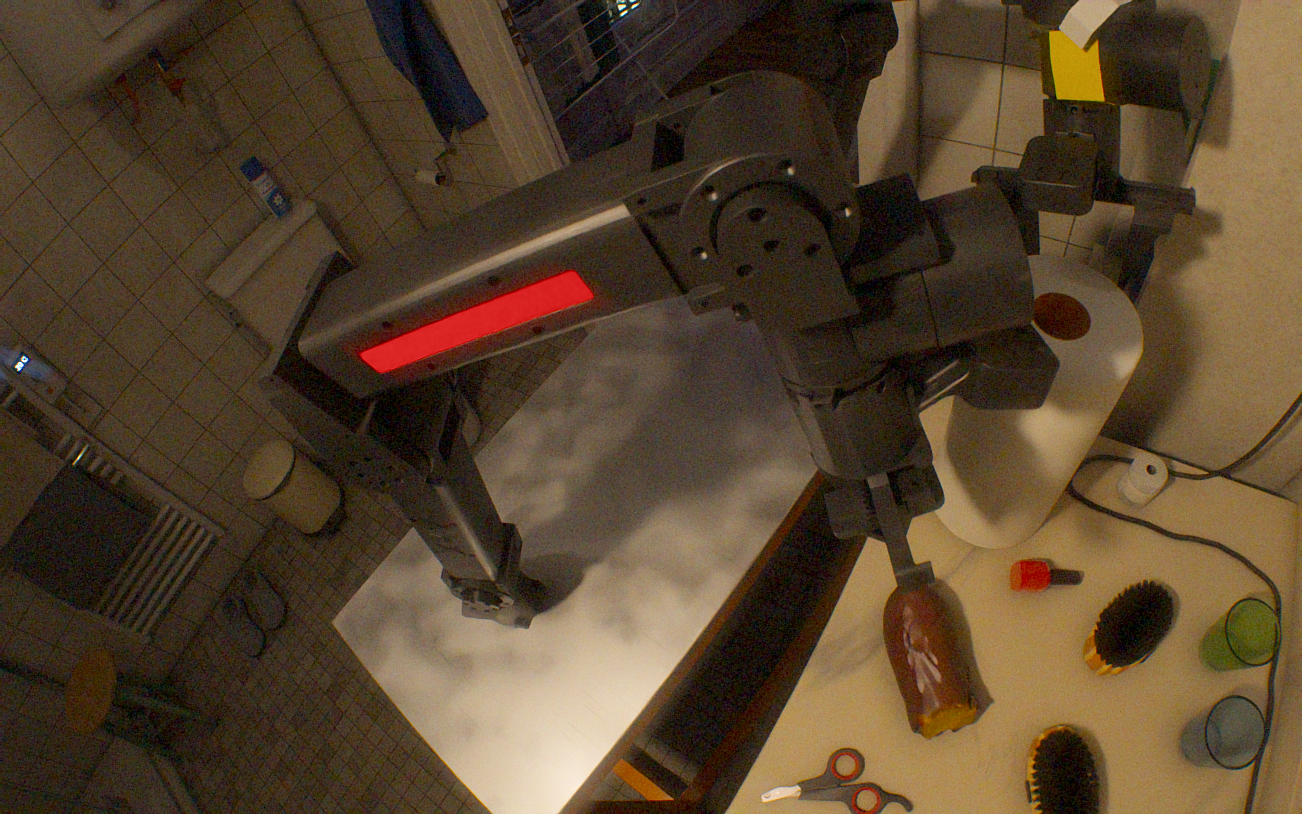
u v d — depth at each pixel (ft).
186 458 5.196
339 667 5.051
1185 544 1.660
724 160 0.585
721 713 4.233
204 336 5.097
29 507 3.415
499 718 1.833
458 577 1.687
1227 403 1.732
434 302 0.765
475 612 1.801
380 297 0.800
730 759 3.459
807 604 4.607
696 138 0.660
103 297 4.090
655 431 2.408
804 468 2.165
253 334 5.578
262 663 5.207
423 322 0.797
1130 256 1.220
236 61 4.479
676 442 2.356
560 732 1.771
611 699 1.810
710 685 4.385
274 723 4.772
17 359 3.327
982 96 2.657
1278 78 0.958
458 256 0.756
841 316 0.709
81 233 3.757
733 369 2.508
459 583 1.696
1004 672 1.619
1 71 2.688
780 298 0.690
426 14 4.129
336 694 4.880
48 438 3.854
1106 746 1.386
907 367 0.935
